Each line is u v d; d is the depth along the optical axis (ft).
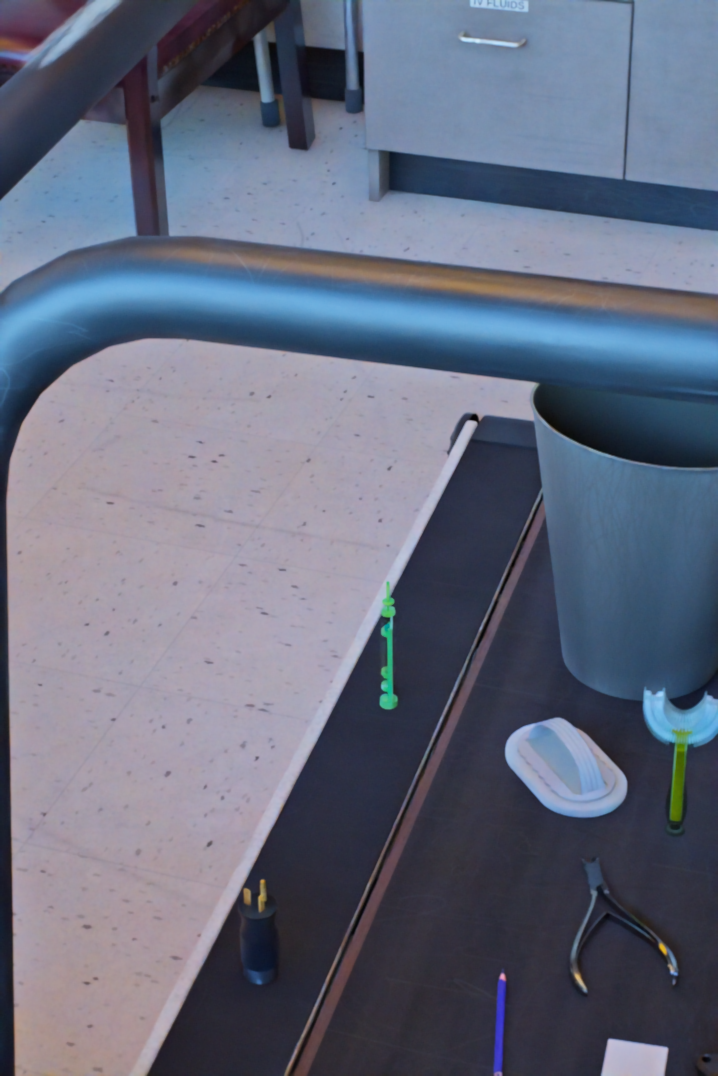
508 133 12.261
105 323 3.081
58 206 12.830
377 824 7.211
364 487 10.133
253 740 8.555
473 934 6.788
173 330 3.067
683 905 6.884
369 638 8.101
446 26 12.069
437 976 6.636
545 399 7.729
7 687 3.420
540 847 7.126
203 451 10.430
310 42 14.045
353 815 7.251
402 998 6.560
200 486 10.161
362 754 7.522
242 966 6.663
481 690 7.845
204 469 10.289
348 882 6.975
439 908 6.889
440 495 8.948
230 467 10.301
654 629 7.580
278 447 10.451
